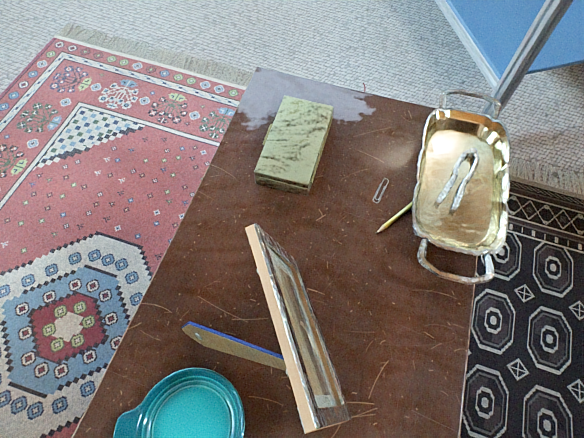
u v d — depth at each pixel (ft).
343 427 1.685
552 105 4.016
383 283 1.975
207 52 4.258
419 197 2.103
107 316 2.951
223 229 2.092
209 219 2.117
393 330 1.871
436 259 2.040
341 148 2.351
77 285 3.053
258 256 1.491
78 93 3.929
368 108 2.497
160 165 3.568
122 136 3.704
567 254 3.257
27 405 2.679
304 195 2.190
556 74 4.215
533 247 3.279
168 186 3.470
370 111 2.486
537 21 2.705
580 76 4.206
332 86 2.576
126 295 3.025
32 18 4.422
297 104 2.352
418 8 4.661
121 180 3.487
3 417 2.649
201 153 3.639
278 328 1.373
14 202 3.366
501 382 2.800
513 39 3.333
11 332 2.888
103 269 3.115
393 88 4.083
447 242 1.946
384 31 4.470
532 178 3.601
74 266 3.121
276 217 2.131
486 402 2.740
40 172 3.506
